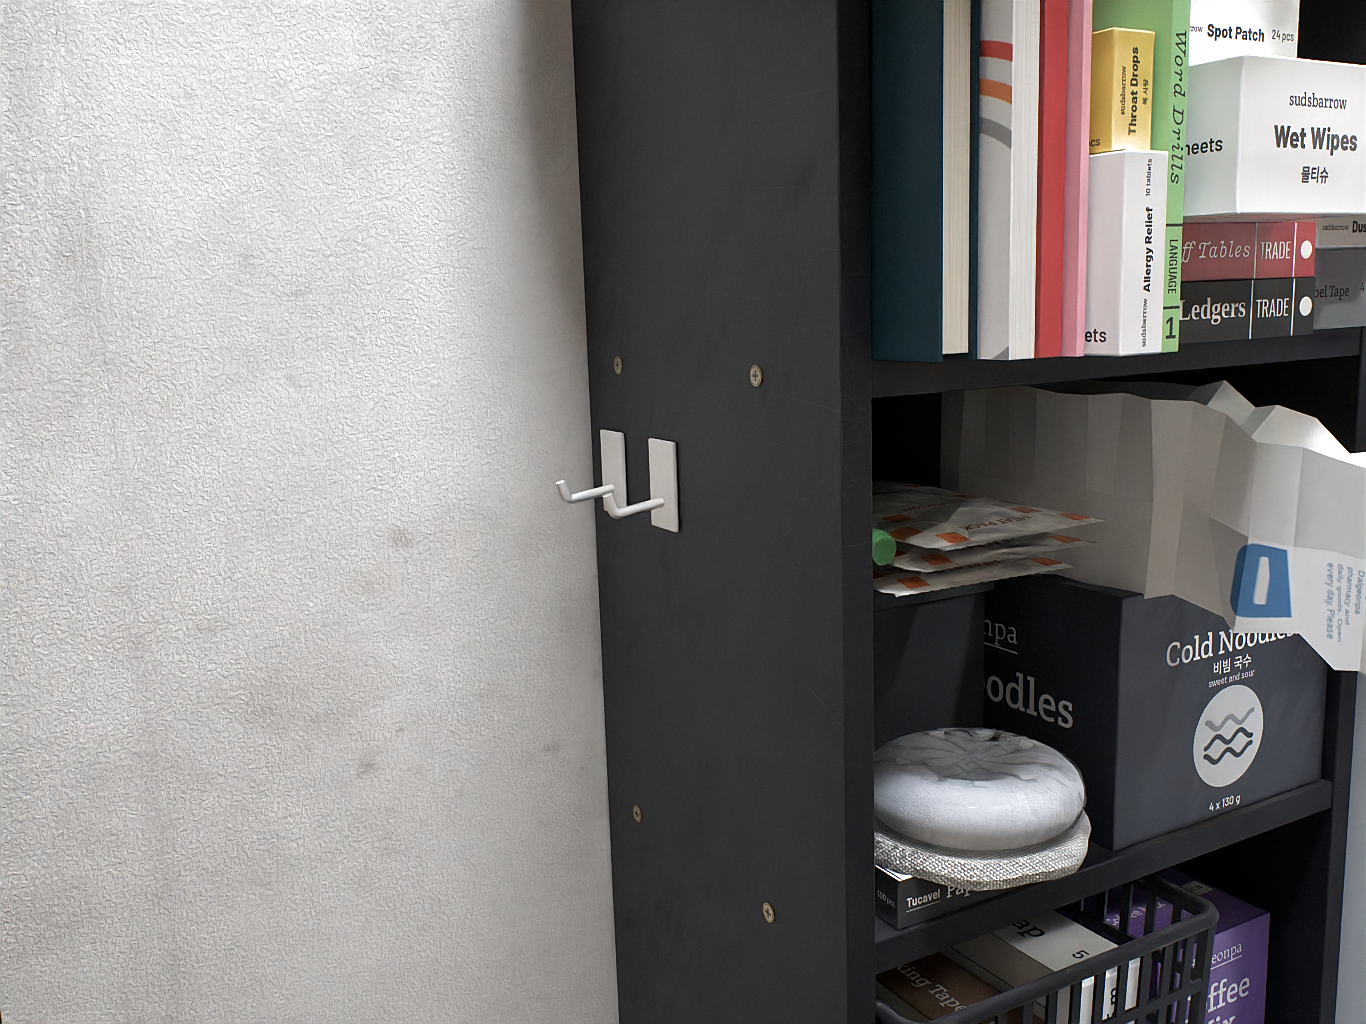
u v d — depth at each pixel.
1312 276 0.648
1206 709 0.729
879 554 0.590
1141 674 0.697
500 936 0.825
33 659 0.664
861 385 0.566
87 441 0.662
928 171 0.523
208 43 0.664
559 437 0.796
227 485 0.700
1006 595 0.760
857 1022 0.620
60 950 0.691
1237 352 0.692
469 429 0.766
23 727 0.666
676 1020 0.791
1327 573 0.602
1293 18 0.591
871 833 0.607
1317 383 0.773
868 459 0.574
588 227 0.768
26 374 0.644
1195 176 0.546
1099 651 0.699
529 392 0.782
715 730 0.701
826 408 0.572
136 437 0.673
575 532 0.811
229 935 0.736
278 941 0.751
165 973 0.721
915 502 0.662
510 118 0.751
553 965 0.848
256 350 0.698
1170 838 0.723
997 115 0.517
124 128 0.650
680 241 0.671
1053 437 0.722
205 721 0.712
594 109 0.743
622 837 0.831
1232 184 0.531
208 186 0.674
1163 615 0.699
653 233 0.697
